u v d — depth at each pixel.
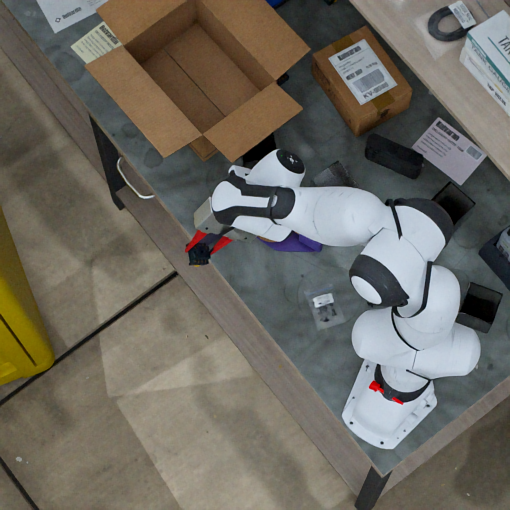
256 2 3.103
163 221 3.929
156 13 3.112
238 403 3.947
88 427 3.910
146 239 4.069
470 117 2.666
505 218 3.168
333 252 3.129
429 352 2.679
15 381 3.937
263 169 2.745
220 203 2.670
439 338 2.570
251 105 3.058
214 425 3.927
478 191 3.184
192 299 4.025
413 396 2.916
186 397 3.945
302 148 3.195
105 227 4.074
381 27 2.711
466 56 2.658
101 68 3.046
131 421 3.920
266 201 2.572
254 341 3.845
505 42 2.592
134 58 3.186
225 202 2.661
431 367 2.697
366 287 2.396
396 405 2.938
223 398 3.949
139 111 3.021
